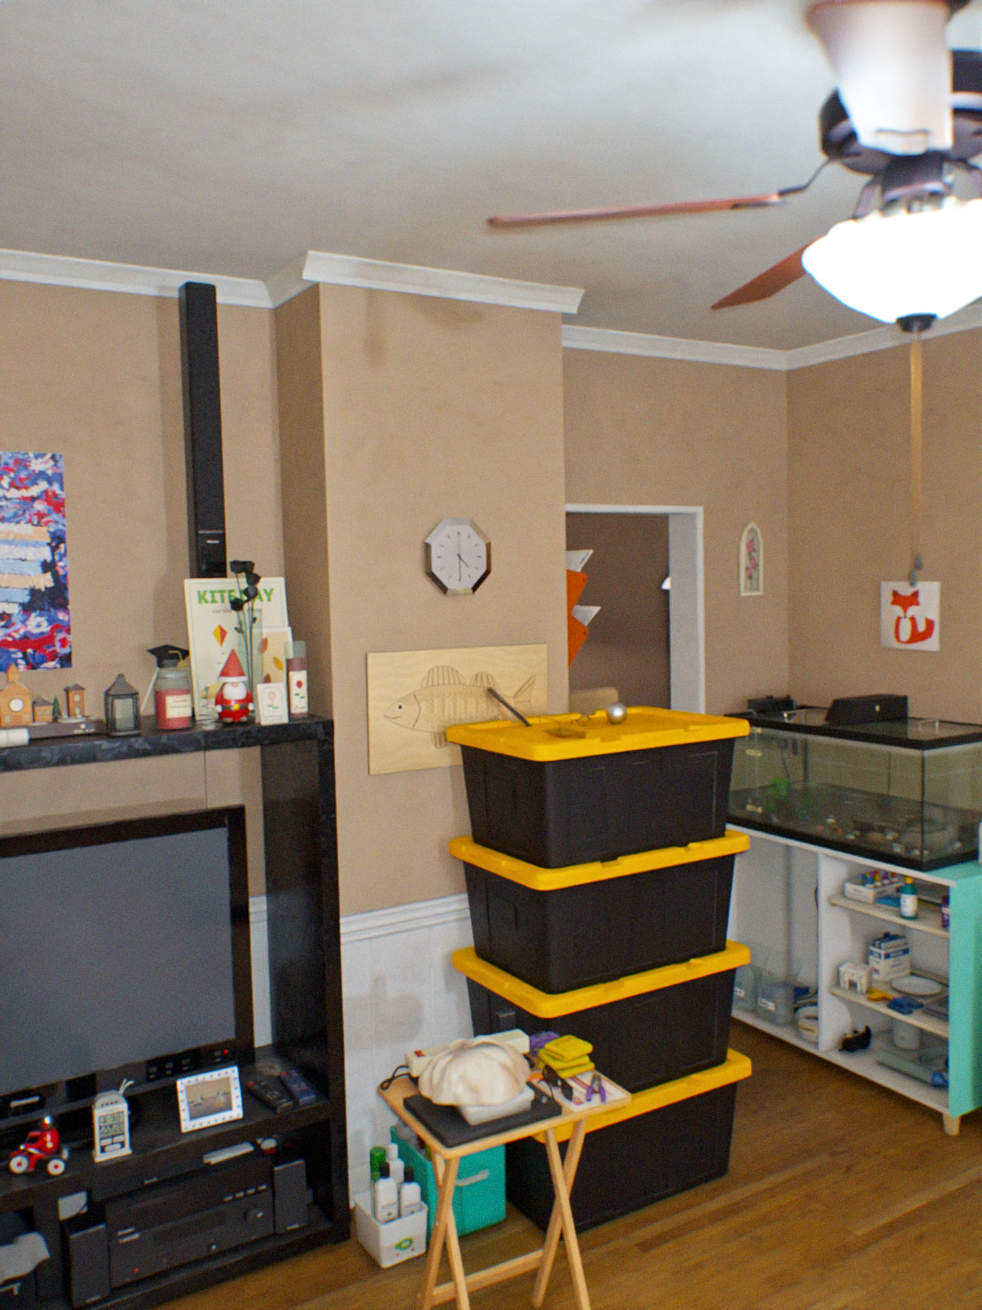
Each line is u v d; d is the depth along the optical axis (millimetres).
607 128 2250
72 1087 2908
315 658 3284
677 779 3193
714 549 4496
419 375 3285
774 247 3105
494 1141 2322
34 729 2724
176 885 3031
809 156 2428
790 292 3612
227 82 2004
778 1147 3540
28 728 2717
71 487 3123
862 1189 3289
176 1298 2861
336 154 2354
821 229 2951
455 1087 2339
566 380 4080
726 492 4516
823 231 2969
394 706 3274
